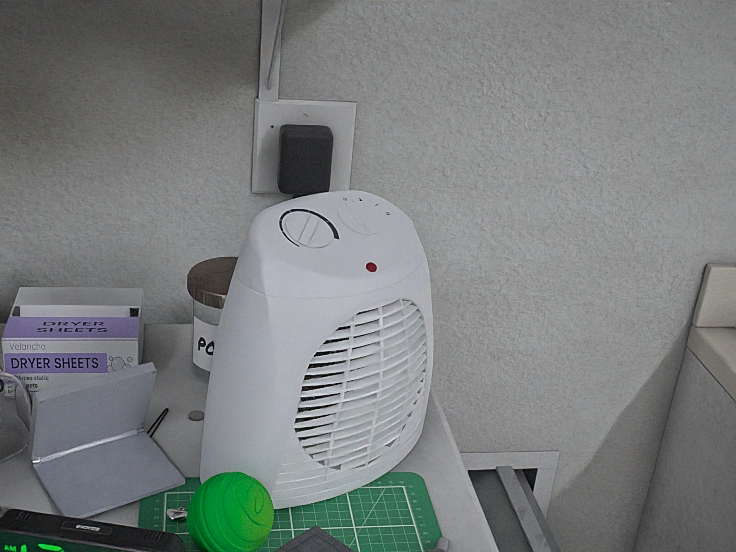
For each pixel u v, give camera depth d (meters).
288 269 0.738
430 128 1.162
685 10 1.147
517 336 1.312
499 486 1.376
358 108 1.138
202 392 0.956
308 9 1.079
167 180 1.141
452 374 1.323
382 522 0.802
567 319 1.312
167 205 1.154
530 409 1.369
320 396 0.821
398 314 0.796
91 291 0.996
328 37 1.096
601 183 1.230
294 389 0.751
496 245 1.246
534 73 1.153
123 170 1.127
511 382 1.344
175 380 0.972
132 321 0.948
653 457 1.442
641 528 1.488
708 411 1.300
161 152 1.125
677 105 1.199
